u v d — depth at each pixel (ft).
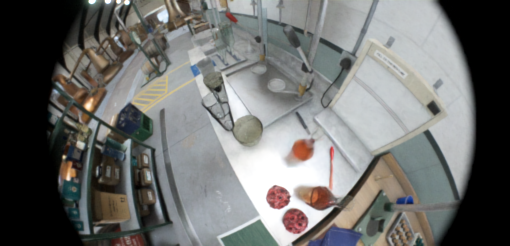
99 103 8.447
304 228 0.948
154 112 5.977
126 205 1.844
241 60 2.758
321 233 1.024
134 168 3.253
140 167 3.423
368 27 0.840
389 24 0.589
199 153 4.542
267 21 2.387
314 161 1.528
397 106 0.792
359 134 1.494
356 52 1.209
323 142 1.658
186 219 3.414
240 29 3.621
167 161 4.378
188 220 3.401
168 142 4.850
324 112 1.813
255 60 2.848
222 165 4.273
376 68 0.851
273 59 2.836
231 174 4.092
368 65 0.921
